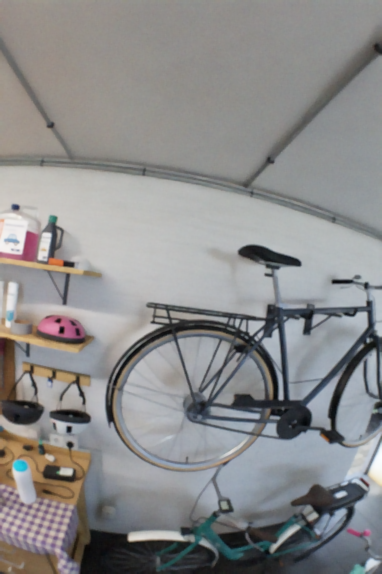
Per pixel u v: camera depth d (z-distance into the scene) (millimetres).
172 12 292
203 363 1145
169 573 811
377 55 254
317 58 348
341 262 1275
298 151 761
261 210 1188
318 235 1247
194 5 271
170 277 1117
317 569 738
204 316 1144
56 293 1032
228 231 1160
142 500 1094
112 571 682
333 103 477
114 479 1070
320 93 458
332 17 221
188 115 675
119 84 537
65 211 1034
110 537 1042
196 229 1135
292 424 820
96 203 1058
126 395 1086
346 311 909
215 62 437
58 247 909
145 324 1100
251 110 603
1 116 613
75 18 280
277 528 1242
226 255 1159
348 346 1293
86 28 318
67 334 852
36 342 797
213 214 1148
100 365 1066
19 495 613
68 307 1042
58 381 1031
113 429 1074
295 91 480
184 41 378
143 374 1099
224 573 828
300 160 817
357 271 1299
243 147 819
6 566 402
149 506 1100
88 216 1053
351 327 1294
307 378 1244
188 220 1129
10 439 949
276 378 875
